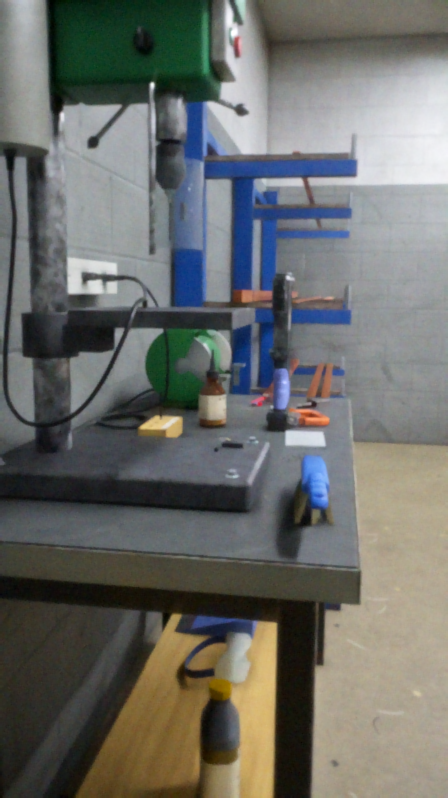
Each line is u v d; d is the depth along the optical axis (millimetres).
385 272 5010
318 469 975
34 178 1066
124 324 977
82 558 838
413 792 1561
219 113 3139
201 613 888
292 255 5101
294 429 1572
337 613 2423
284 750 886
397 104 4831
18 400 1271
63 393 1126
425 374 5069
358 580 786
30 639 1359
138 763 1352
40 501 1018
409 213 4923
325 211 3500
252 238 3575
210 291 3076
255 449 1168
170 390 1727
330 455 1324
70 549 839
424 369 5065
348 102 4882
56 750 1511
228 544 852
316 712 1852
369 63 4822
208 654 1758
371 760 1665
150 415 1729
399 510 3580
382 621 2368
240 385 3699
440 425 5105
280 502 1025
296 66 4904
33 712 1385
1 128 917
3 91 911
